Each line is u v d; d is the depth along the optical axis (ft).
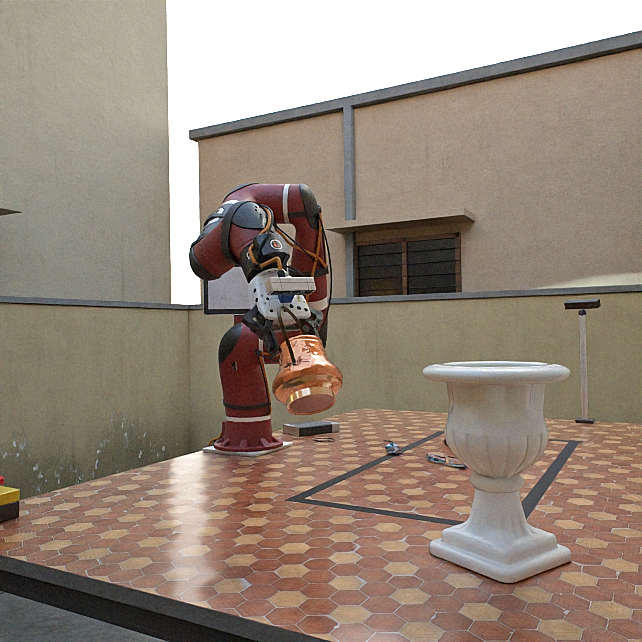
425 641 2.289
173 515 3.911
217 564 3.072
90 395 16.594
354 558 3.120
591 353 14.475
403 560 3.084
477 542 2.987
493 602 2.605
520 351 15.226
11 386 14.576
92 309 16.714
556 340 14.837
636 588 2.738
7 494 3.889
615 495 4.236
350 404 17.398
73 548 3.351
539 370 2.822
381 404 16.953
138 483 4.767
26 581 3.229
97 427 16.781
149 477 4.959
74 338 16.175
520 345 15.227
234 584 2.826
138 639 8.033
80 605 3.025
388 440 6.436
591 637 2.312
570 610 2.529
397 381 16.738
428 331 16.337
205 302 6.036
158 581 2.879
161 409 18.974
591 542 3.318
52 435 15.531
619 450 5.773
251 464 5.372
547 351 14.931
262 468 5.207
